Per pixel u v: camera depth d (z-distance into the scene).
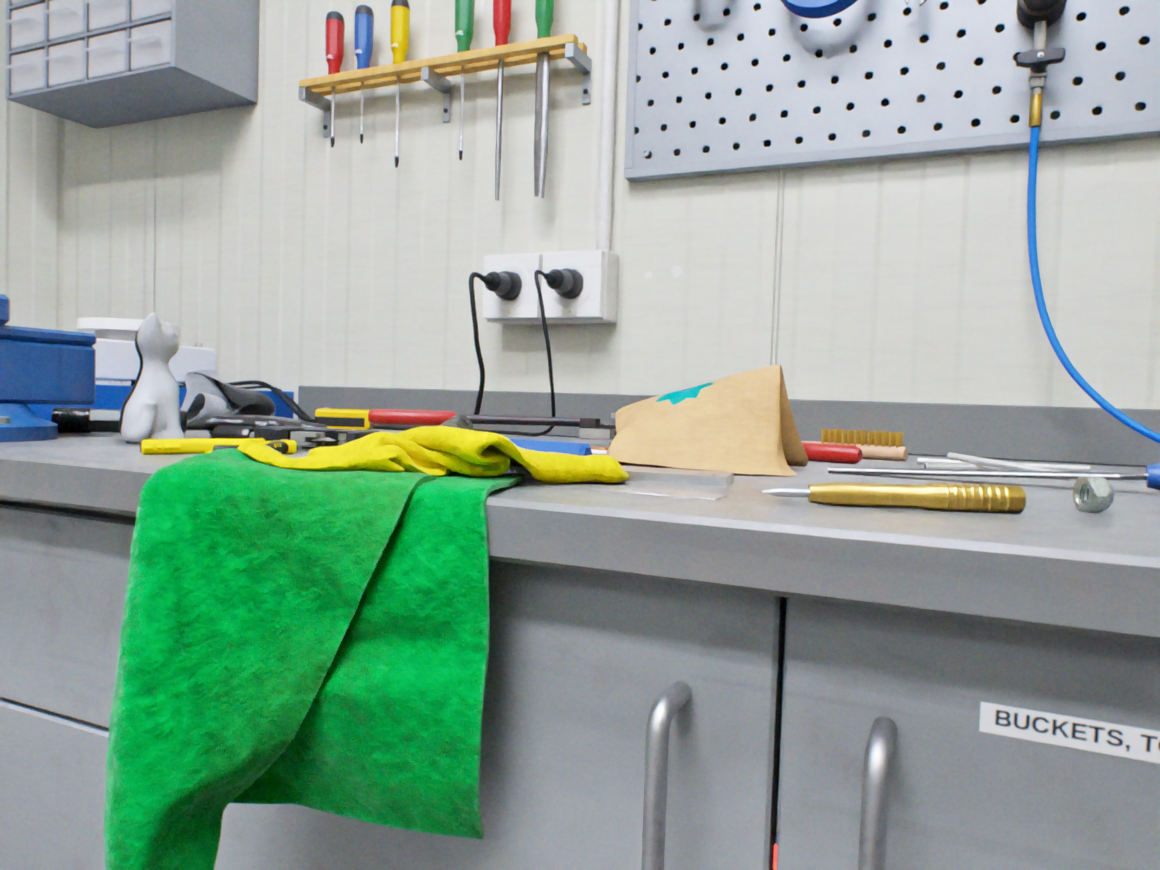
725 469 0.585
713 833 0.389
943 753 0.347
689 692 0.390
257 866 0.510
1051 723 0.330
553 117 1.156
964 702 0.343
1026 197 0.918
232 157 1.408
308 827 0.492
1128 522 0.390
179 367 1.242
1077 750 0.327
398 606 0.408
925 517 0.383
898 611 0.353
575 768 0.418
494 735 0.437
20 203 1.518
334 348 1.326
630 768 0.406
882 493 0.411
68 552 0.578
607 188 1.105
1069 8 0.880
